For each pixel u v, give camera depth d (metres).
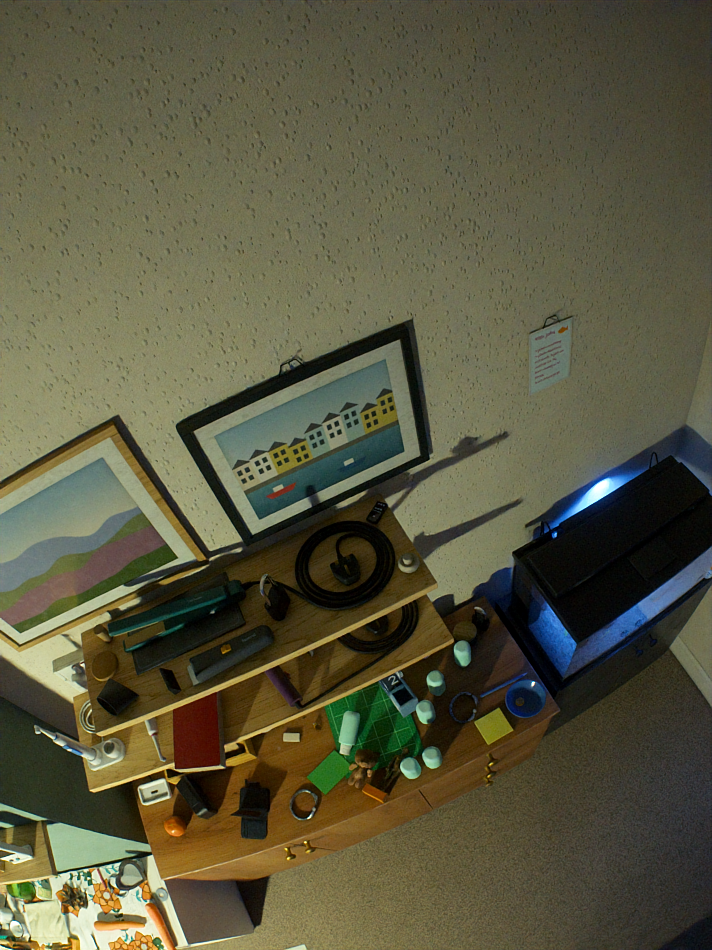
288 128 0.566
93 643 0.990
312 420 0.892
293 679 1.094
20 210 0.492
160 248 0.612
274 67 0.500
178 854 1.196
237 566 1.046
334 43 0.499
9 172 0.453
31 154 0.452
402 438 1.005
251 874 1.505
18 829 0.915
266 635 0.900
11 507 0.748
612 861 1.503
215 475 0.886
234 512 0.949
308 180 0.626
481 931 1.450
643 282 0.987
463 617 1.530
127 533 0.887
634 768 1.731
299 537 1.061
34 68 0.378
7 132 0.418
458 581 1.473
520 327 0.943
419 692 1.411
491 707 1.335
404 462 1.051
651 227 0.889
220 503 0.922
